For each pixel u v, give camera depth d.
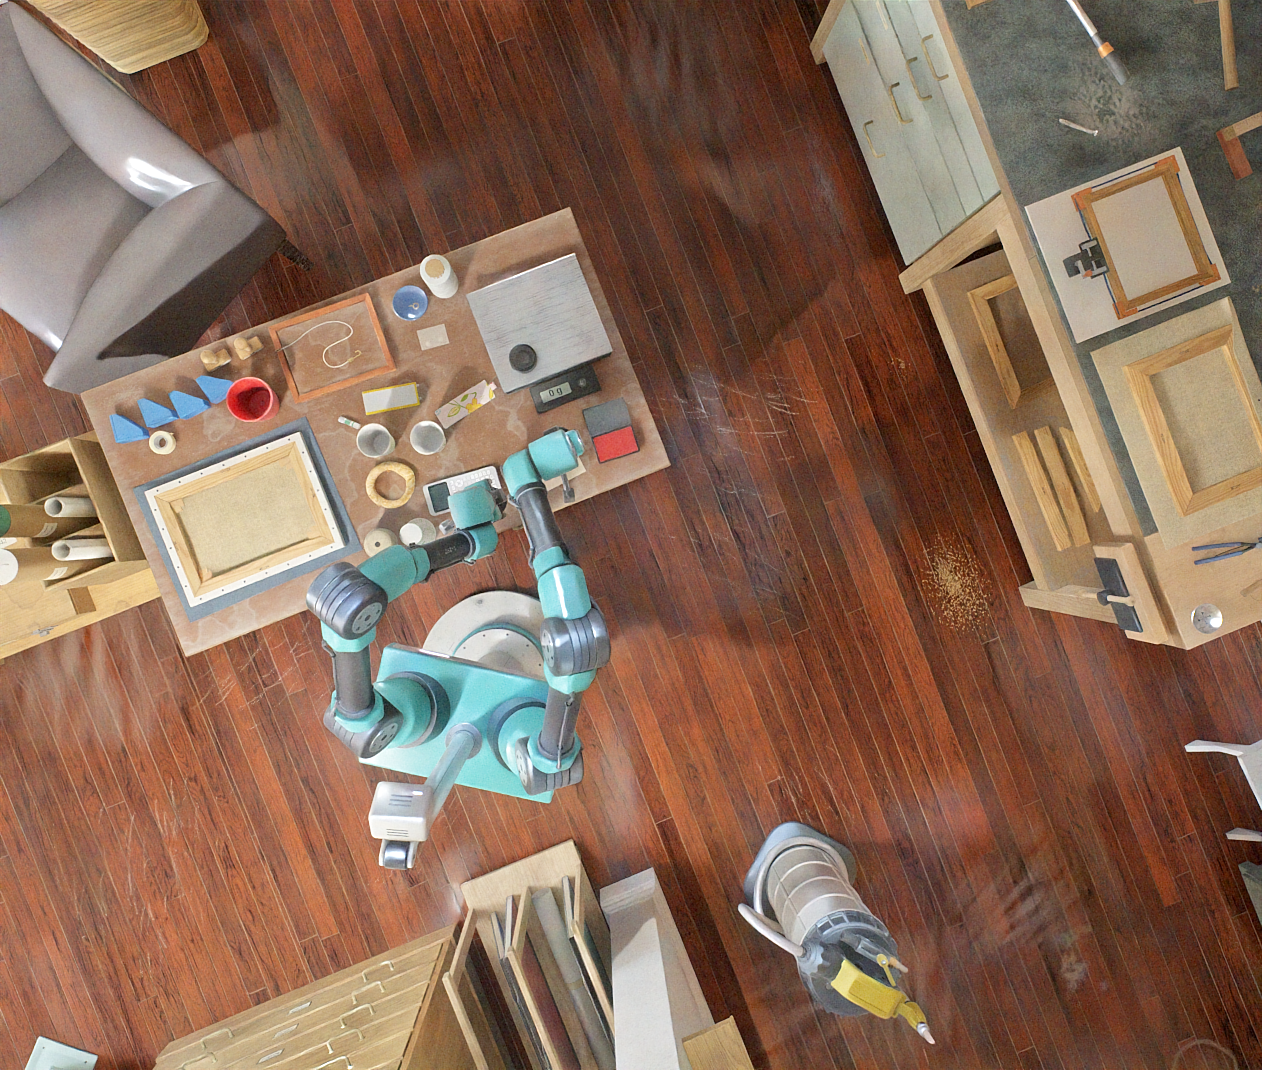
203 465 2.144
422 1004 2.480
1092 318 2.148
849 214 2.996
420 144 2.925
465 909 2.933
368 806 2.918
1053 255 2.143
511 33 2.940
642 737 2.962
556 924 2.830
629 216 2.959
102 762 2.876
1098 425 2.167
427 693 2.059
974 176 2.303
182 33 2.773
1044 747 3.029
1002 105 2.143
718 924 2.975
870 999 2.257
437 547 1.716
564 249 2.191
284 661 2.904
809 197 2.989
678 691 2.968
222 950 2.895
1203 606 2.160
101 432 2.136
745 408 2.979
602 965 2.862
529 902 2.821
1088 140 2.153
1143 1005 3.047
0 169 2.284
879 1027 3.002
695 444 2.970
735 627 2.977
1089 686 3.037
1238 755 2.887
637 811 2.961
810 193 2.989
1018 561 3.025
